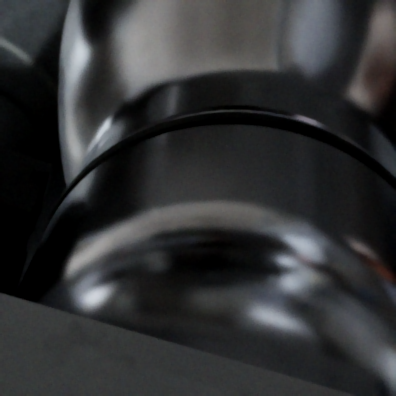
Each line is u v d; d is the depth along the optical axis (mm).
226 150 92
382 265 82
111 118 120
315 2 125
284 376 57
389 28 130
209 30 121
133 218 83
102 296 79
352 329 78
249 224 80
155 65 120
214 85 111
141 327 78
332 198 87
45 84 469
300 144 95
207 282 77
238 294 77
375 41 126
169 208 83
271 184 86
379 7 131
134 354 52
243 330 77
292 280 78
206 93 109
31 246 454
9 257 89
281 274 78
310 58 118
